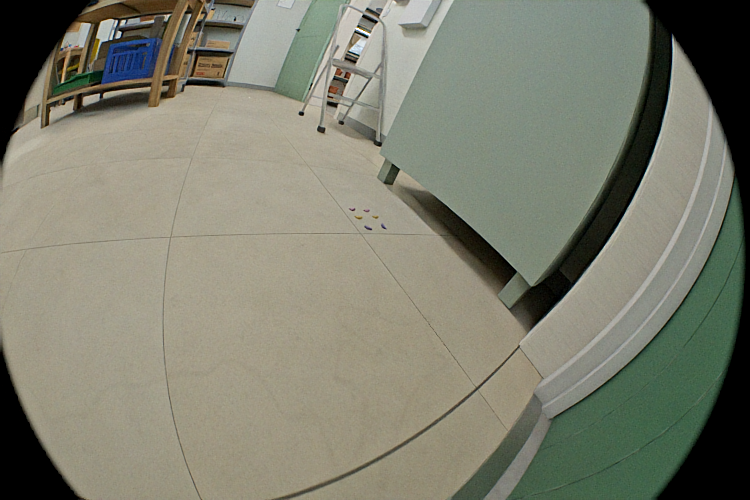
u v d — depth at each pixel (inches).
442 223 27.27
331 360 9.36
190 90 57.99
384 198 26.08
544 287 26.55
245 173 19.07
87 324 4.49
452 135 20.36
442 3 32.29
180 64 35.46
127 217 9.46
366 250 16.73
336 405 7.83
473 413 9.23
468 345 12.99
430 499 5.37
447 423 8.49
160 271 8.56
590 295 10.39
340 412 7.65
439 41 19.02
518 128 15.00
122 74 18.71
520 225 16.17
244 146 24.37
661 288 5.12
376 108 50.40
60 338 2.99
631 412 3.35
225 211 13.99
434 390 9.80
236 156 21.36
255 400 6.75
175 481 2.98
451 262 20.39
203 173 16.52
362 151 42.01
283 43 91.70
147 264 8.37
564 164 12.51
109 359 4.44
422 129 23.20
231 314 8.99
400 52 46.14
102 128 15.83
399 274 16.01
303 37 83.24
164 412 4.62
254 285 10.71
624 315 7.08
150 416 4.18
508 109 15.29
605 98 8.08
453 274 18.88
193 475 3.53
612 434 3.47
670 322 4.09
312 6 73.66
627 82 5.76
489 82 16.00
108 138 14.62
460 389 10.24
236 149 22.88
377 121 52.07
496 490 5.77
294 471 5.23
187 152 18.47
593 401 6.88
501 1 11.25
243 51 84.18
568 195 12.66
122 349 5.11
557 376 10.15
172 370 5.92
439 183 22.28
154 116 24.88
